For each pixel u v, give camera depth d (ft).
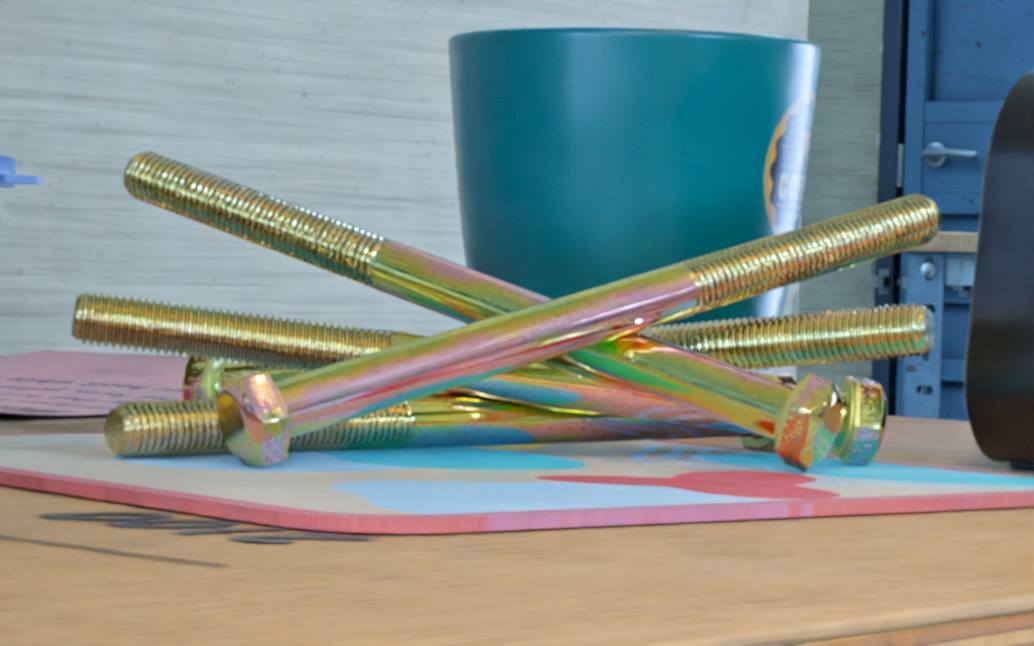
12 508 1.406
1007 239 1.849
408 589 1.117
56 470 1.543
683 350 1.721
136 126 3.549
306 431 1.618
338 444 1.706
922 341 1.727
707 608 1.087
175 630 0.975
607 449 1.864
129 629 0.974
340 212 3.827
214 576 1.141
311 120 3.780
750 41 2.184
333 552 1.247
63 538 1.270
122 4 3.525
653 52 2.161
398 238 3.914
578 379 1.755
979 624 1.138
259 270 3.717
